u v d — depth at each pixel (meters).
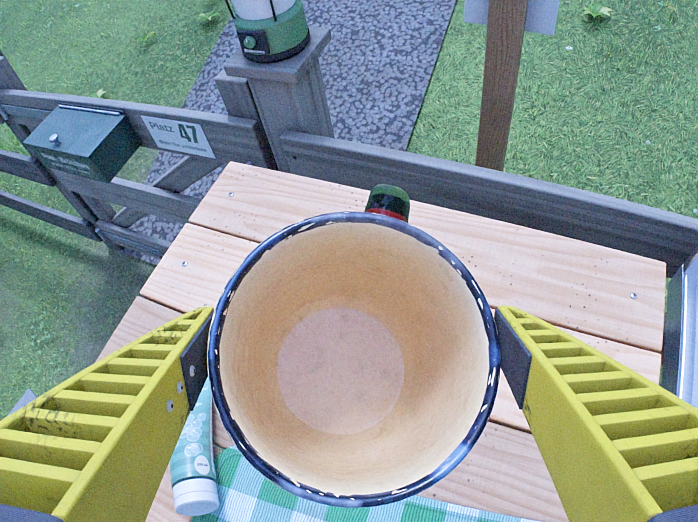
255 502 0.420
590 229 0.670
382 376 0.209
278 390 0.202
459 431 0.139
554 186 0.650
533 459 0.416
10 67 1.045
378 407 0.205
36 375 1.485
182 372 0.121
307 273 0.187
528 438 0.428
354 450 0.189
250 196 0.652
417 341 0.205
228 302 0.138
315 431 0.198
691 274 0.496
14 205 1.814
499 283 0.529
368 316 0.216
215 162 0.992
